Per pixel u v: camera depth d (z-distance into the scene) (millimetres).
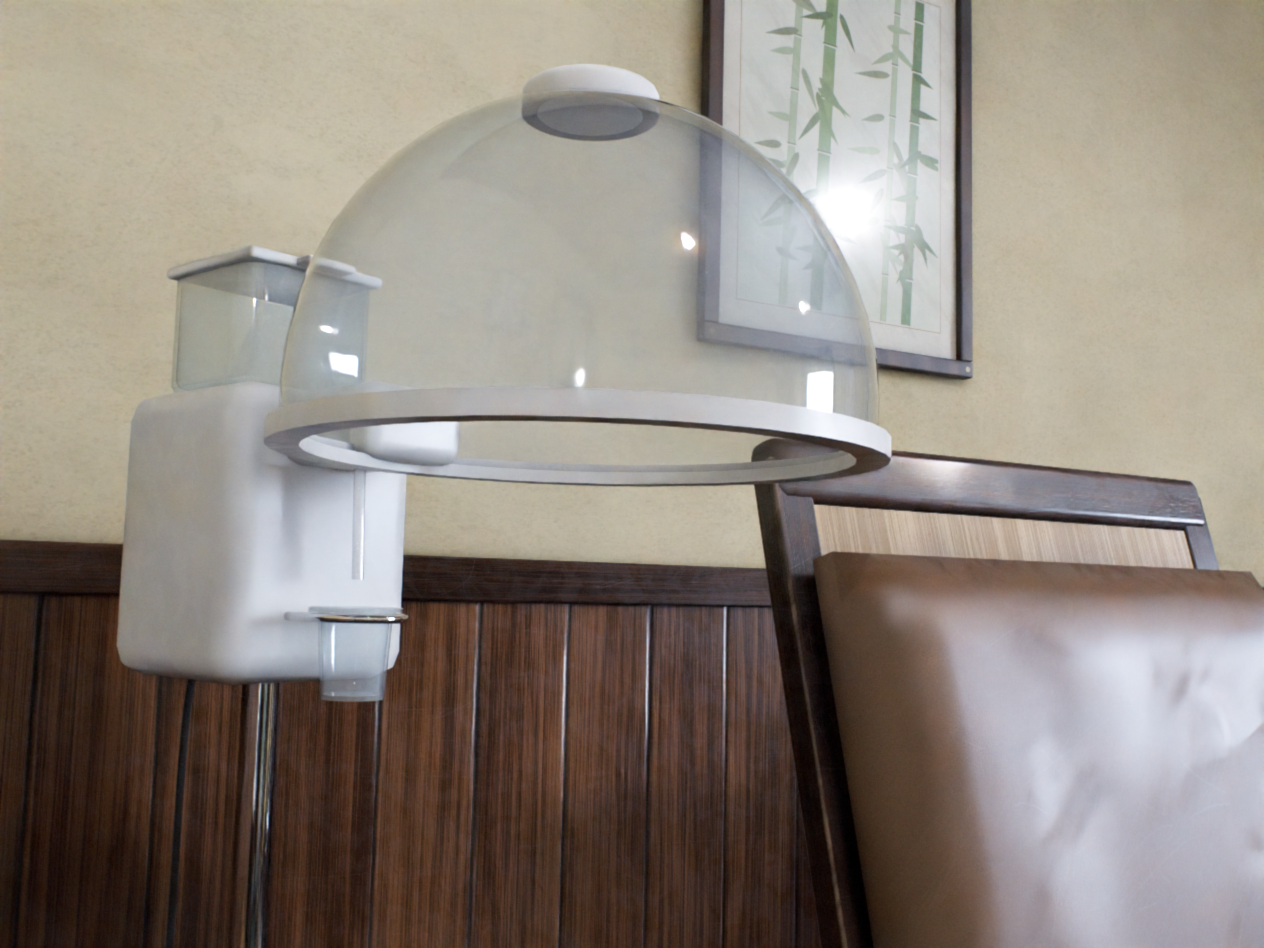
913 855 884
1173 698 1056
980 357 1798
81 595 1168
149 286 1224
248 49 1292
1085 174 1945
